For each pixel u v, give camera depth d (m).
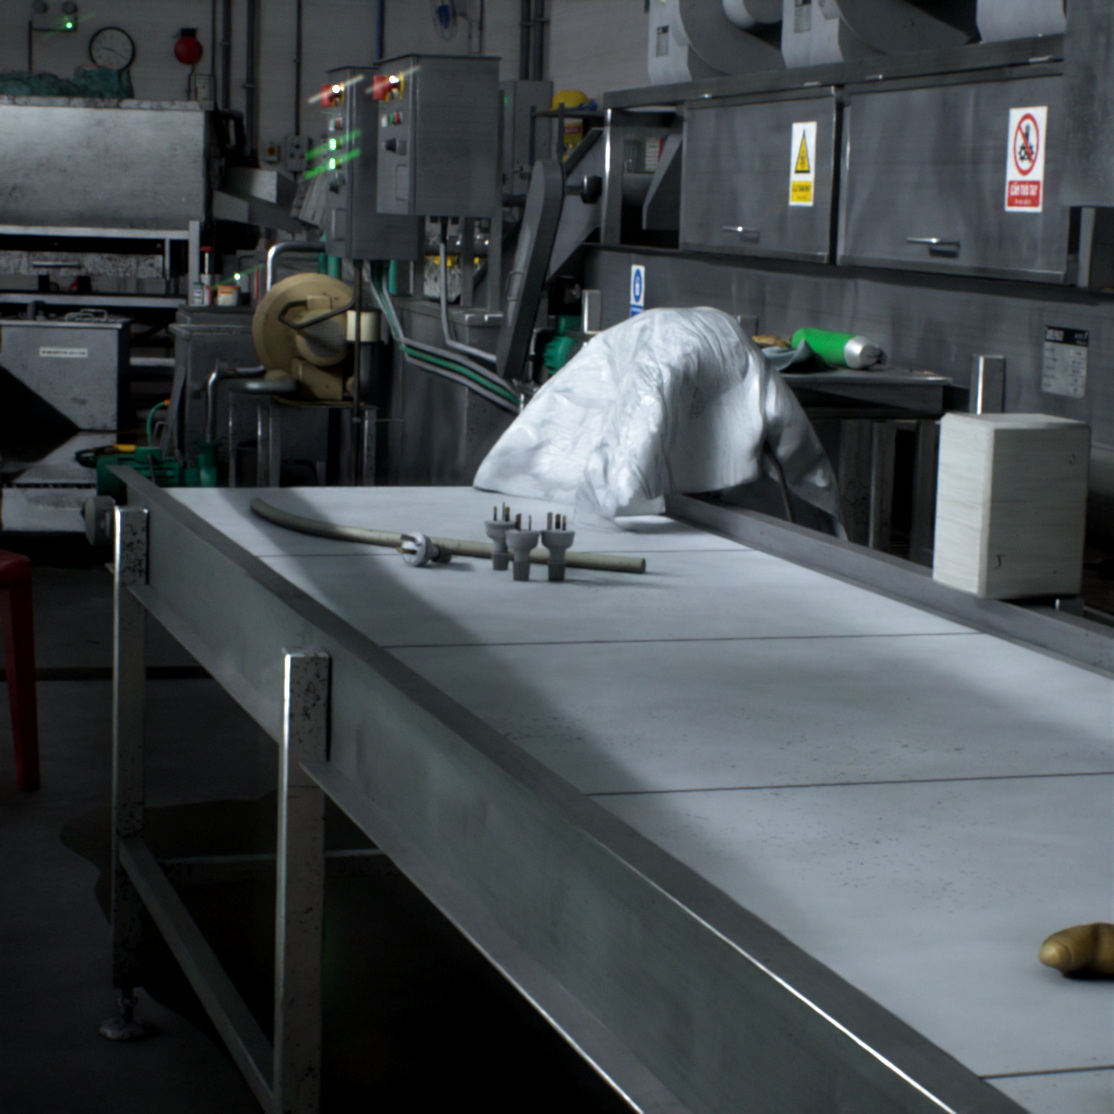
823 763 1.933
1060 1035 1.308
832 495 3.324
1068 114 2.871
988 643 2.497
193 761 5.173
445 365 7.130
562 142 15.205
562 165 6.276
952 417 2.587
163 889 3.193
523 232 6.463
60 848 4.462
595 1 15.816
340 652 2.333
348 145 7.640
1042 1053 1.279
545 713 2.089
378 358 8.372
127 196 12.509
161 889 3.192
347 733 2.310
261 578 2.568
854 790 1.846
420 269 7.785
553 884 1.734
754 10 5.749
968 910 1.538
